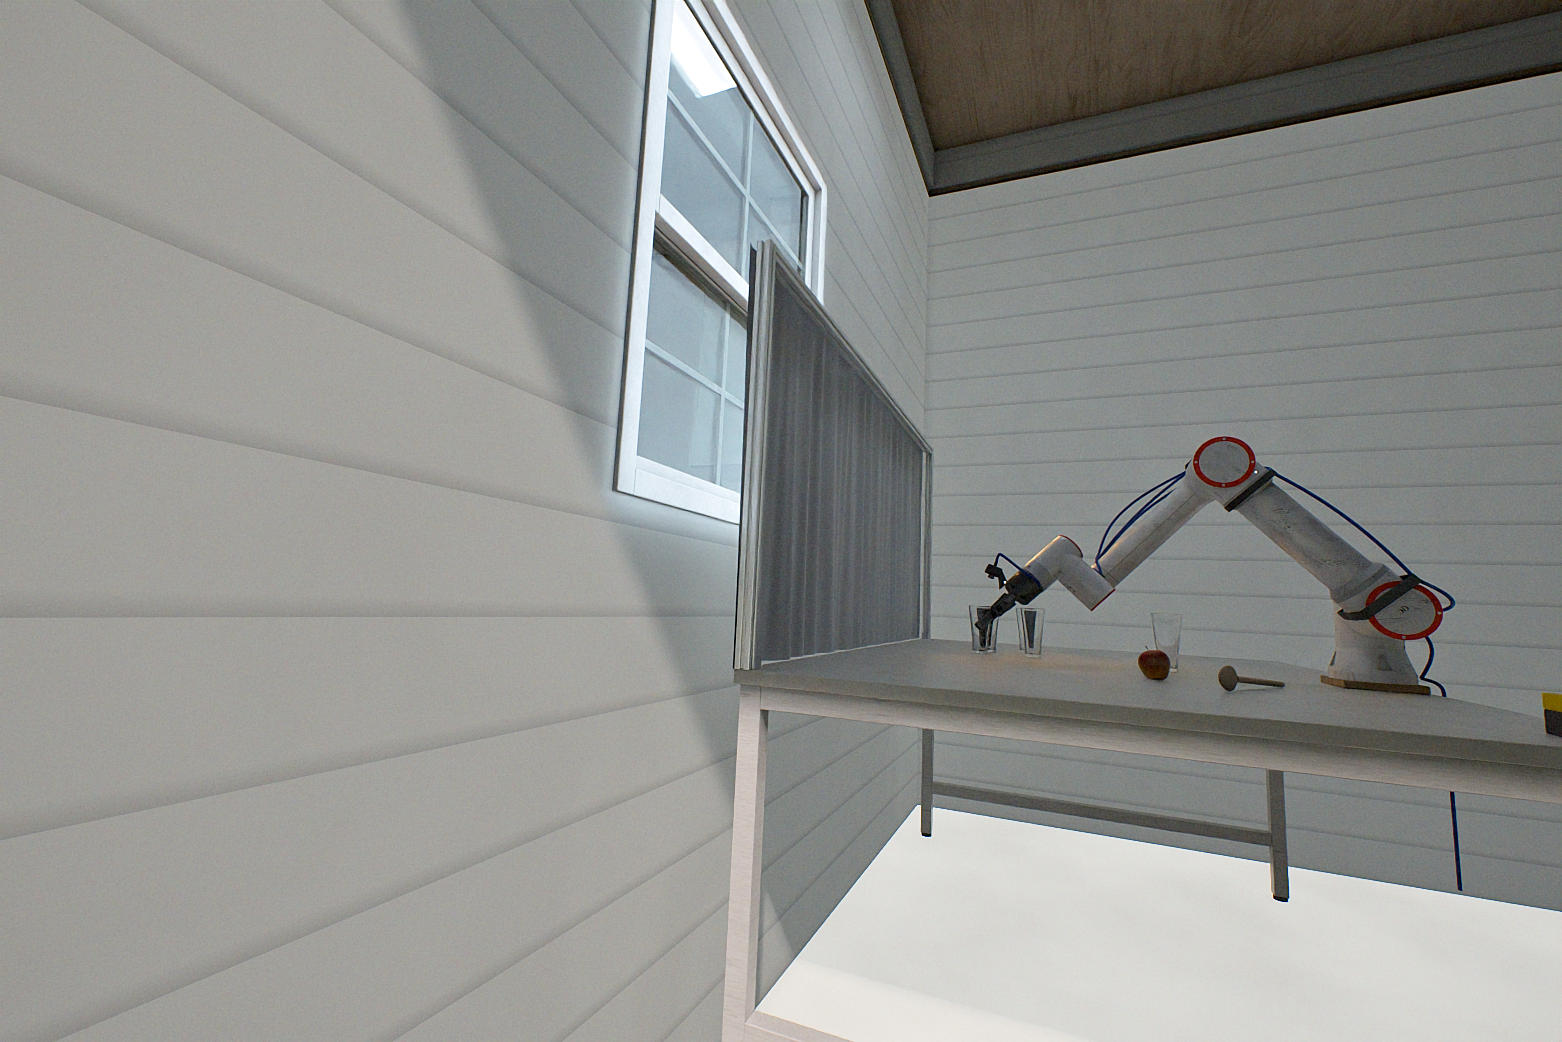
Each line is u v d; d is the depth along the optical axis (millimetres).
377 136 704
